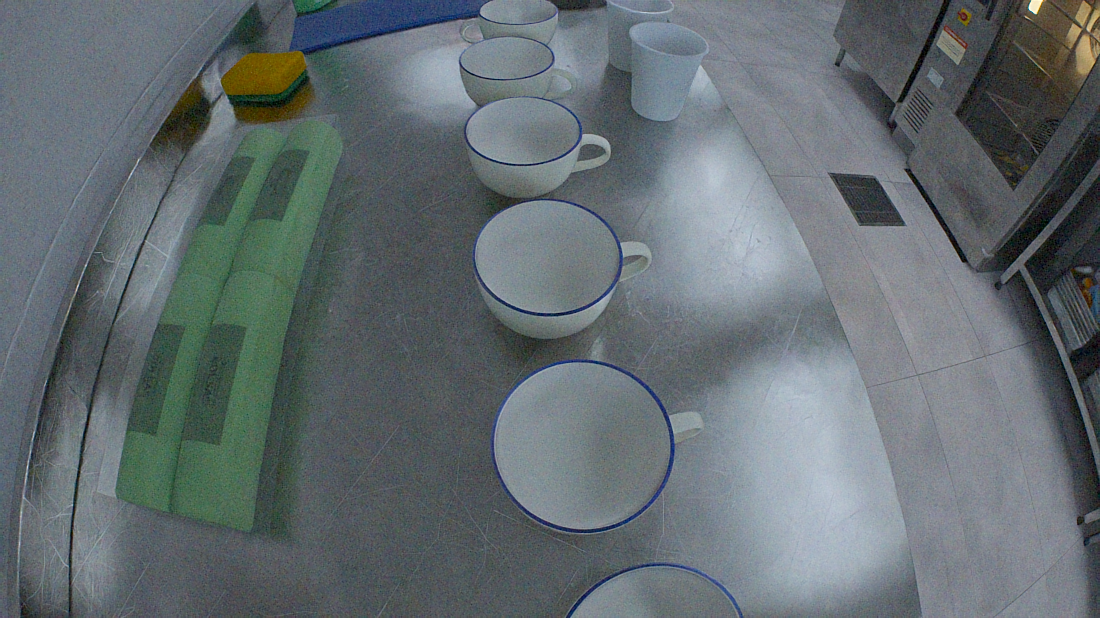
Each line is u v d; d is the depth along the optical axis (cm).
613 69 53.5
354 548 25.6
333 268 36.7
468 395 31.4
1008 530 94.5
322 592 23.8
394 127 46.5
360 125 46.8
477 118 39.4
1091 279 115.8
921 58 162.4
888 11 171.7
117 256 34.0
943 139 156.4
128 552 22.9
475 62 47.4
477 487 28.1
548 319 28.5
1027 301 145.6
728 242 39.1
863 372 127.9
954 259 155.7
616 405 28.8
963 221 152.9
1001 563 88.9
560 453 28.7
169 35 44.9
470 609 24.0
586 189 41.8
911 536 99.2
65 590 19.3
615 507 26.1
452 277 36.4
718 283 36.8
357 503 27.1
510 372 32.4
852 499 27.3
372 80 51.8
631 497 26.1
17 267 24.3
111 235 33.0
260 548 24.9
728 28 248.0
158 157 40.1
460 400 31.2
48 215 28.3
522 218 34.2
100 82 33.5
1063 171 97.6
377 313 34.6
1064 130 89.7
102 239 31.6
